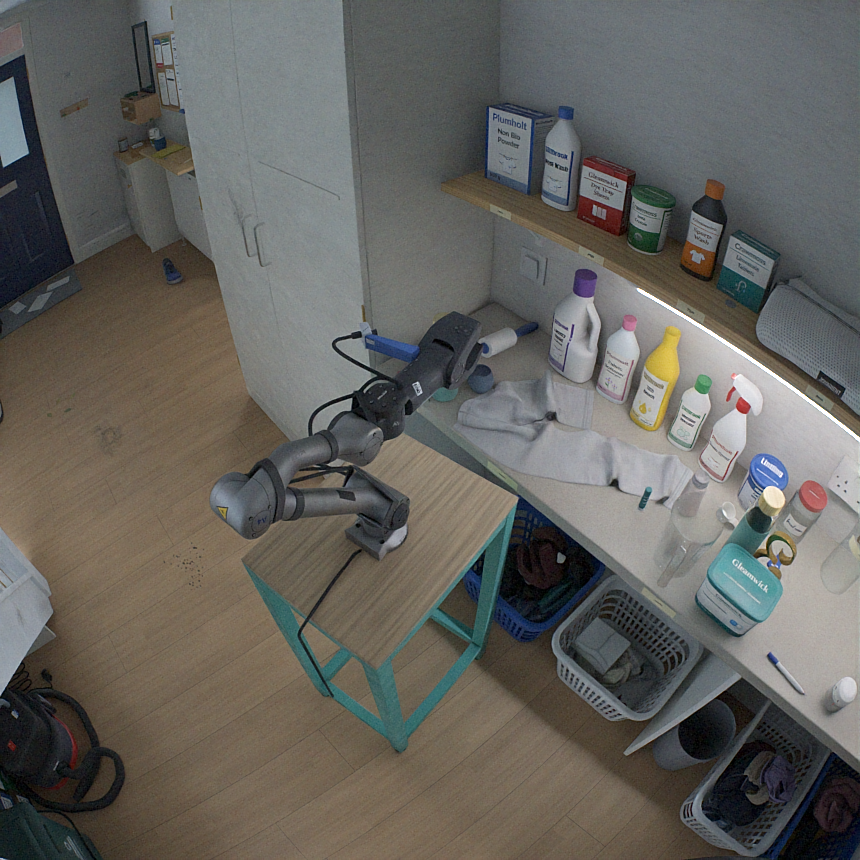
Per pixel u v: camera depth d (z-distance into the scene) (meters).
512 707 1.651
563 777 1.457
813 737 1.274
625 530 1.103
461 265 1.506
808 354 0.724
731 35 0.695
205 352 2.945
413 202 1.262
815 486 0.983
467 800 1.425
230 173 1.600
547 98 1.127
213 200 1.833
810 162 0.724
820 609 0.911
